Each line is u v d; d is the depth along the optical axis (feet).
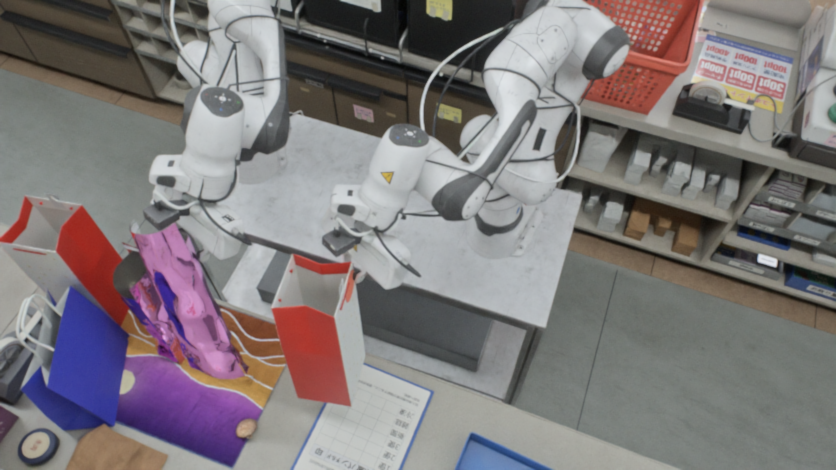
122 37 8.928
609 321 8.456
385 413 5.215
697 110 6.616
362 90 7.889
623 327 8.418
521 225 5.744
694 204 7.733
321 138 6.562
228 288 8.063
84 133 9.871
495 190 5.293
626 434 7.735
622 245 9.039
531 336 5.782
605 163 7.789
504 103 3.950
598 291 8.672
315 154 6.458
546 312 5.630
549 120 4.730
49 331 4.767
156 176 3.859
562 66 4.546
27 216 4.817
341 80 7.964
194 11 8.129
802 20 7.293
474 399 5.297
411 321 7.514
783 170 7.064
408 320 7.519
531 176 4.815
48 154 9.662
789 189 7.070
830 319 8.533
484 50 6.747
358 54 7.504
